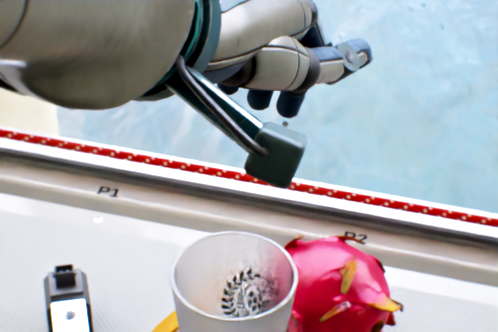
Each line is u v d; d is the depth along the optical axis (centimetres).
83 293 84.8
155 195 105.2
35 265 94.7
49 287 84.9
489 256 99.5
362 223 102.1
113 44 34.0
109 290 92.5
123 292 92.3
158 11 35.6
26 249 96.3
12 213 100.1
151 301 91.6
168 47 36.3
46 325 89.0
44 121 133.5
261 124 38.4
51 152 106.6
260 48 46.9
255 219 102.7
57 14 30.4
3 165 108.2
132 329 88.9
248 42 45.8
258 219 102.8
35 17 29.5
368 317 82.8
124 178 106.2
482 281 99.1
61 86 33.9
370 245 100.4
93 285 92.9
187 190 105.1
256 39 46.3
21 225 98.8
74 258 95.5
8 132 104.3
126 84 35.5
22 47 30.0
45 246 96.7
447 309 91.8
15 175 107.0
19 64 31.4
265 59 47.3
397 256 99.9
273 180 36.9
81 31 32.0
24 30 29.4
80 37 32.1
